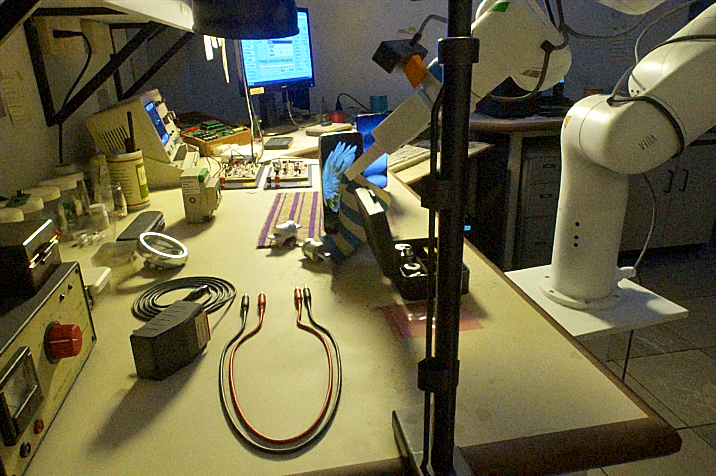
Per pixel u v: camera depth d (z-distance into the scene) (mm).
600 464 399
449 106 258
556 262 804
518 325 558
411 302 615
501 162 2341
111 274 665
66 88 1232
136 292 661
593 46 2598
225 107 2376
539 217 2186
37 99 1070
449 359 308
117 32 1717
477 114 2291
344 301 622
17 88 986
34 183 1024
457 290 293
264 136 1841
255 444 394
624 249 2502
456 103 256
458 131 261
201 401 450
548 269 915
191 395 459
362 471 371
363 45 2395
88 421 430
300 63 1960
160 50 2136
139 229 809
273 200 1038
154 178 1165
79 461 387
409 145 1912
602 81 2670
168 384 475
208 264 743
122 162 967
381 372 484
